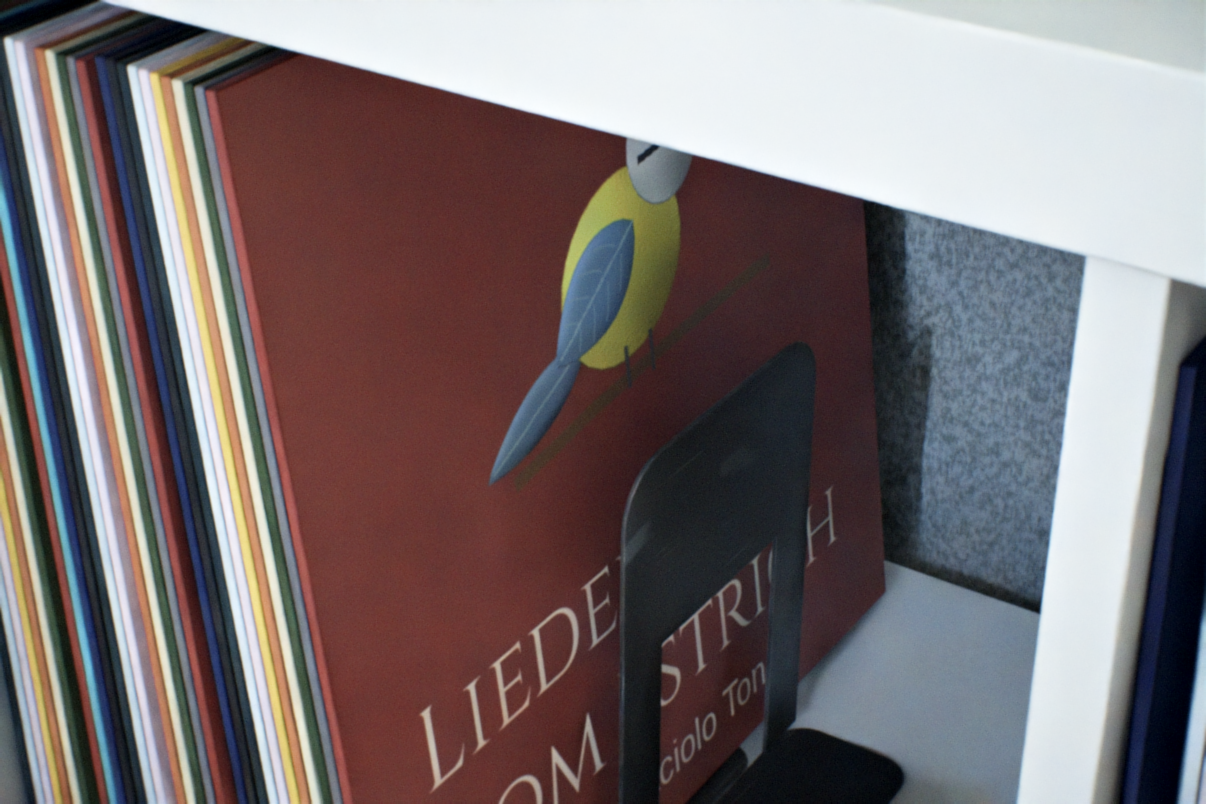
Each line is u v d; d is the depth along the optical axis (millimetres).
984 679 828
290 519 561
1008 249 834
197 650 610
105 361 576
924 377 880
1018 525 884
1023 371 853
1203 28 371
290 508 559
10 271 584
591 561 681
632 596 658
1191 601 436
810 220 767
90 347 583
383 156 564
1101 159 369
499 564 639
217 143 516
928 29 377
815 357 787
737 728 783
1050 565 416
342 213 554
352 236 558
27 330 590
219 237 530
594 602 687
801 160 404
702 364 720
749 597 775
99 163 543
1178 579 422
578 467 666
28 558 638
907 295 868
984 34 372
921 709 812
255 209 526
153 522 596
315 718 592
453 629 625
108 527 608
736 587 765
